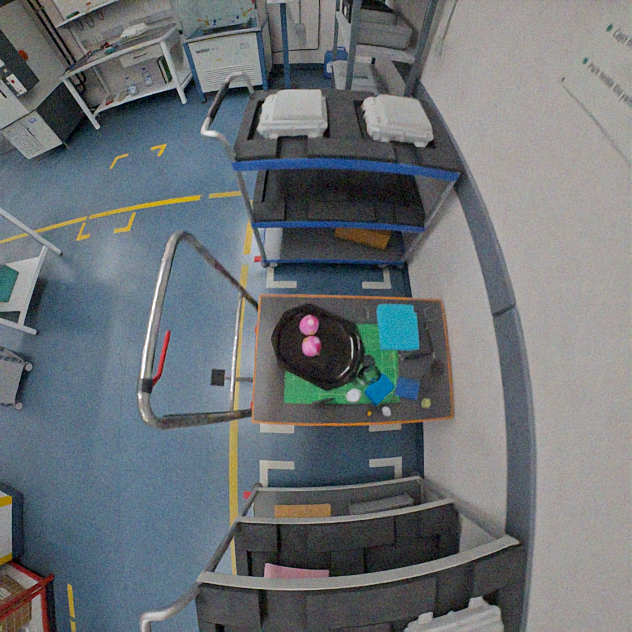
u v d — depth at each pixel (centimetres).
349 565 65.1
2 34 89.0
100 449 122.6
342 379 88.1
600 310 33.0
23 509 101.6
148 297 154.6
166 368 140.3
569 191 37.6
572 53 26.0
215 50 174.6
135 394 134.8
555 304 45.6
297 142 79.2
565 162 36.9
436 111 89.1
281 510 100.9
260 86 240.2
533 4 29.1
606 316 31.6
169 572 100.8
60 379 135.3
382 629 34.0
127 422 129.2
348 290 155.5
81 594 87.3
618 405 27.5
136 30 149.3
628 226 25.3
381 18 93.6
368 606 36.3
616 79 20.0
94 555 98.7
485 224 70.1
